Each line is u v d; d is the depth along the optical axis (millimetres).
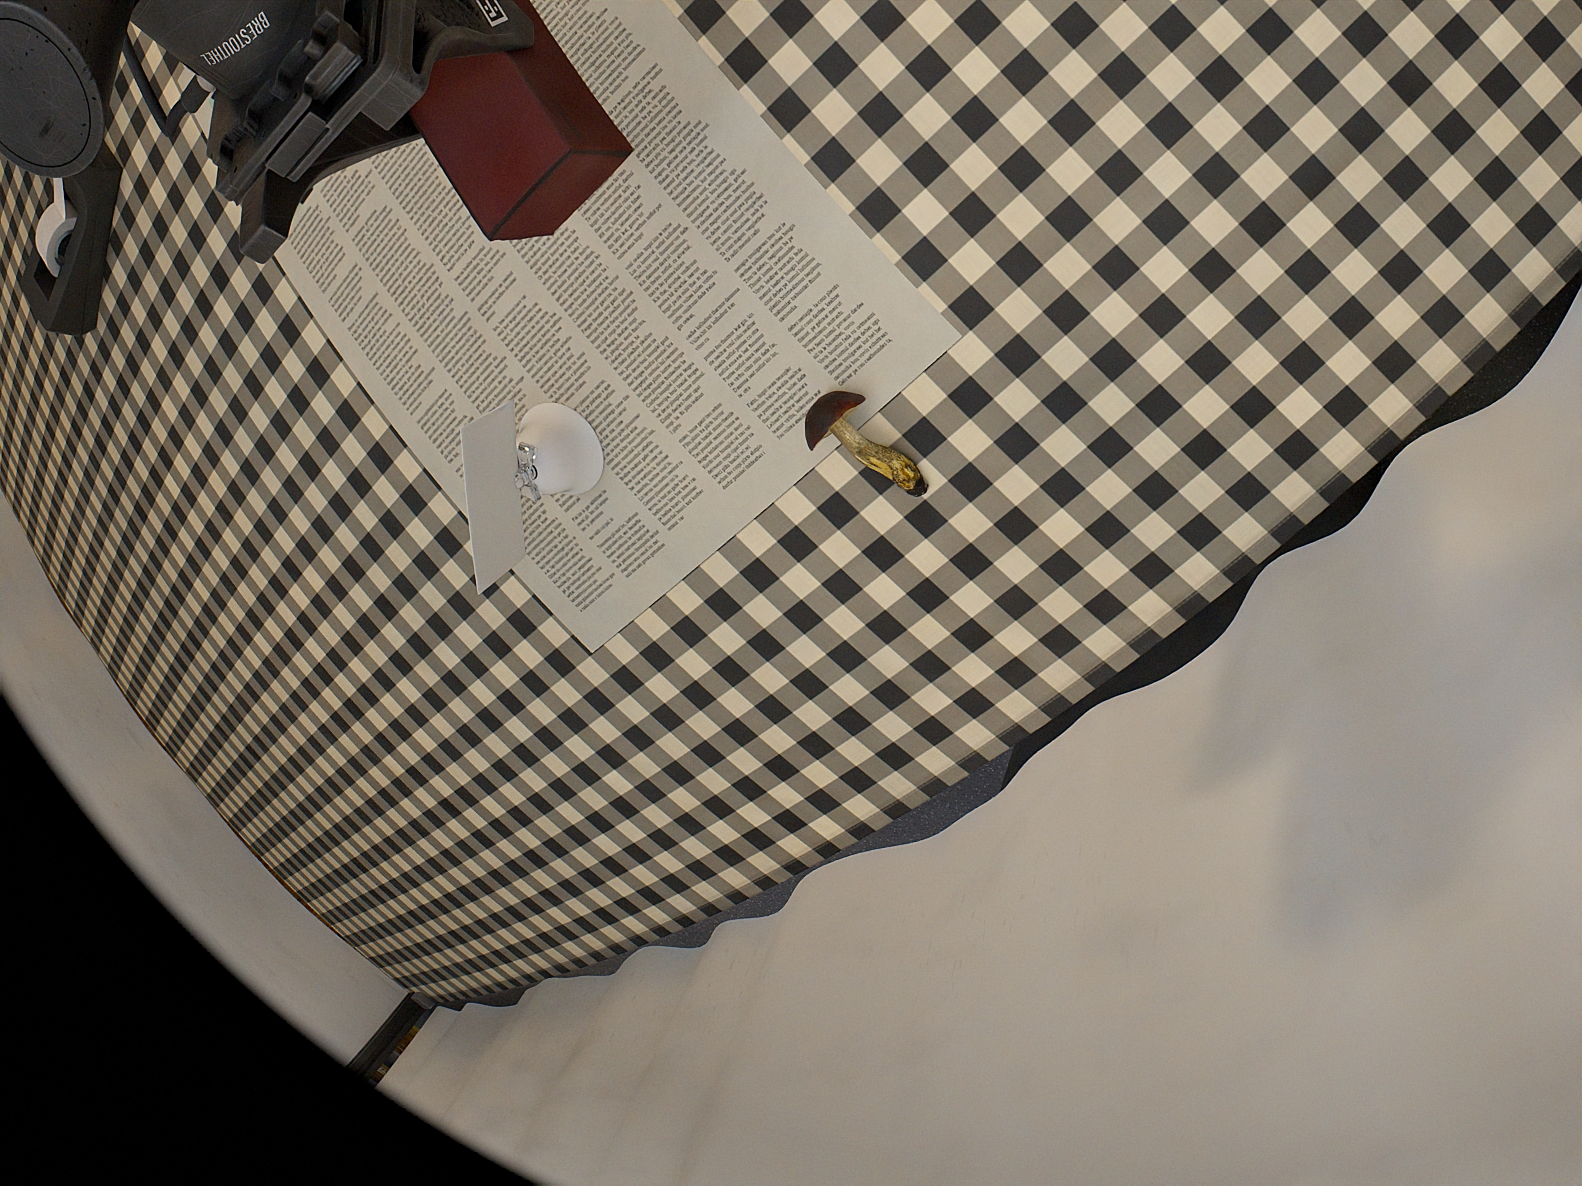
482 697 528
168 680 522
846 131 540
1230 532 533
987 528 533
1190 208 539
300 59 270
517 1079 332
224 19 259
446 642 529
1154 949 311
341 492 532
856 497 534
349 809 521
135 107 540
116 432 531
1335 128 540
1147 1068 239
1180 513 533
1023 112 540
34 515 526
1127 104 540
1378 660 400
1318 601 470
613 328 536
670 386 535
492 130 371
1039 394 536
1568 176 539
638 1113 282
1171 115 540
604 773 526
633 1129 260
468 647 529
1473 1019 186
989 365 536
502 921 519
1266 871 325
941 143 540
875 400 535
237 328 535
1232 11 542
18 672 316
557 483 500
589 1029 410
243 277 536
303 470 532
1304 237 538
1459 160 539
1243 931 299
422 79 281
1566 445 450
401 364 535
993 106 540
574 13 541
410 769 524
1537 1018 175
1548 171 539
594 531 532
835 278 537
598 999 477
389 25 278
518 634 530
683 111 540
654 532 532
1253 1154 174
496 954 517
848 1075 304
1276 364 536
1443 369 536
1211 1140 189
